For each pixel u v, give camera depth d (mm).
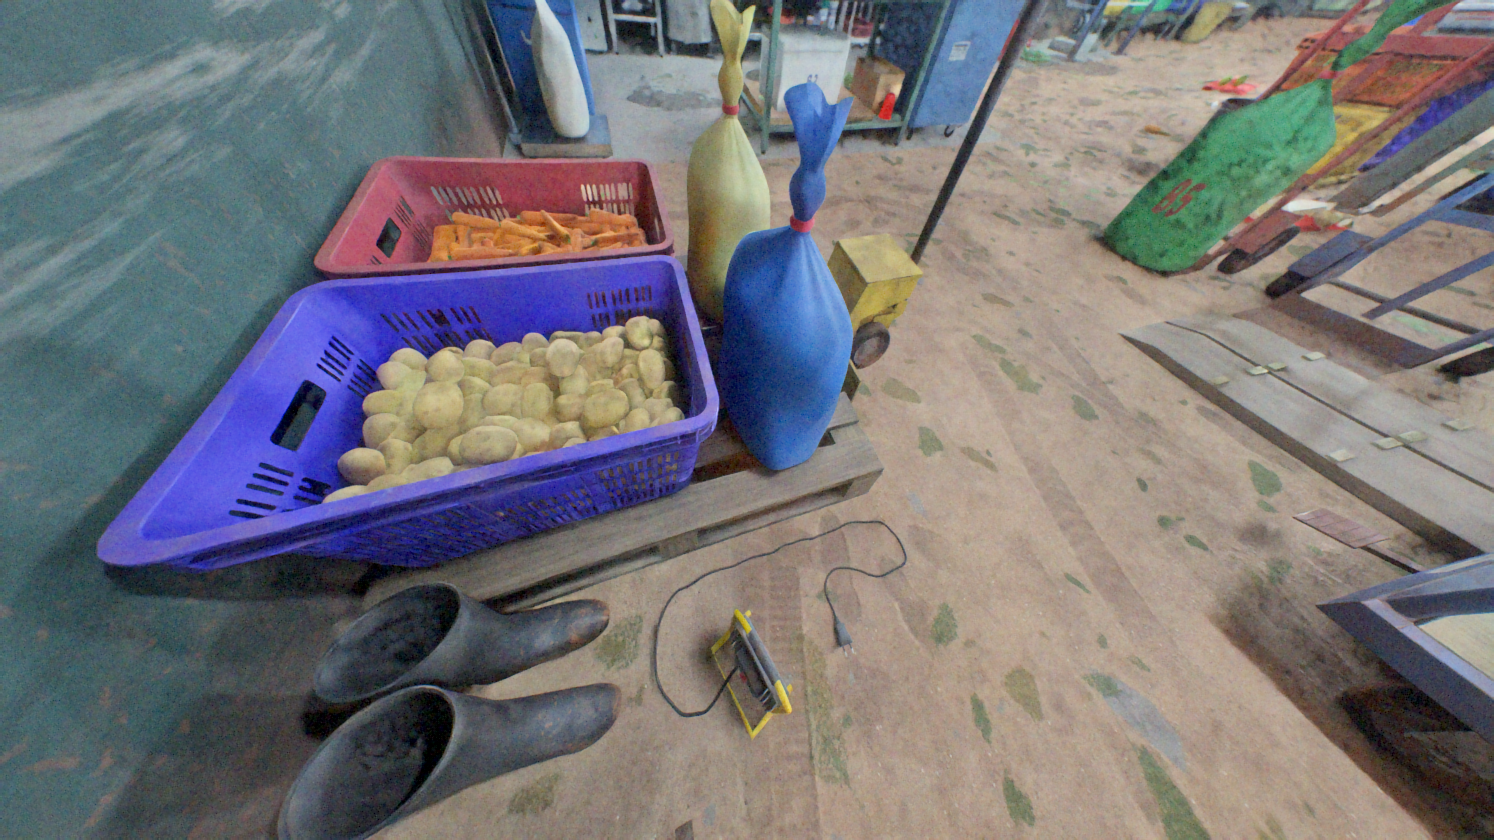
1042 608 935
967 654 860
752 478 908
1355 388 1433
